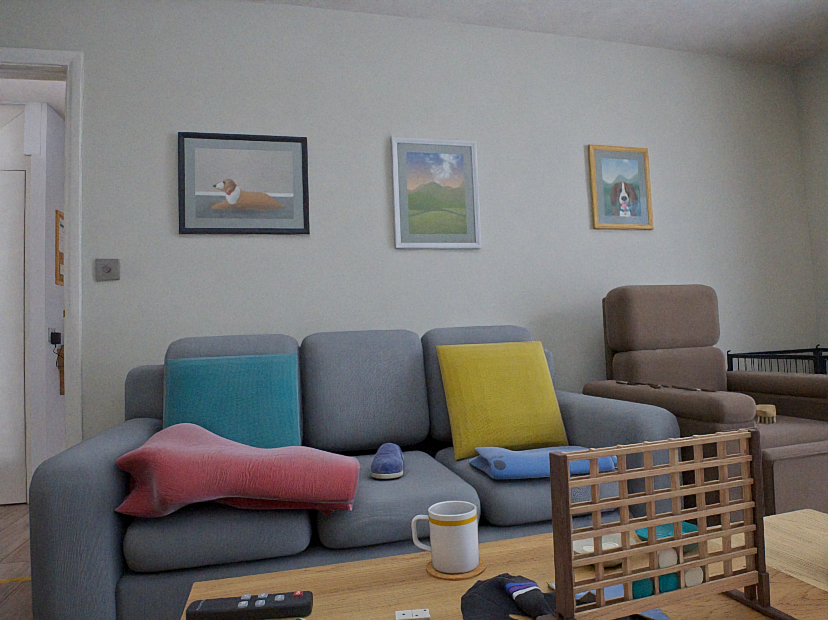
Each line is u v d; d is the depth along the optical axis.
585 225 2.630
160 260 2.138
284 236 2.267
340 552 1.393
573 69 2.673
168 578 1.278
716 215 2.835
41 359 3.020
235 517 1.321
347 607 0.776
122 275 2.099
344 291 2.315
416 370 2.005
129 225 2.117
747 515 0.711
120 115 2.134
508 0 2.372
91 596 1.206
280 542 1.324
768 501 1.594
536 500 1.500
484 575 0.864
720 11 2.492
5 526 2.578
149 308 2.117
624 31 2.650
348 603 0.788
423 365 2.047
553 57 2.649
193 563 1.280
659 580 0.664
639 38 2.719
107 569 1.231
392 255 2.378
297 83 2.322
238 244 2.218
